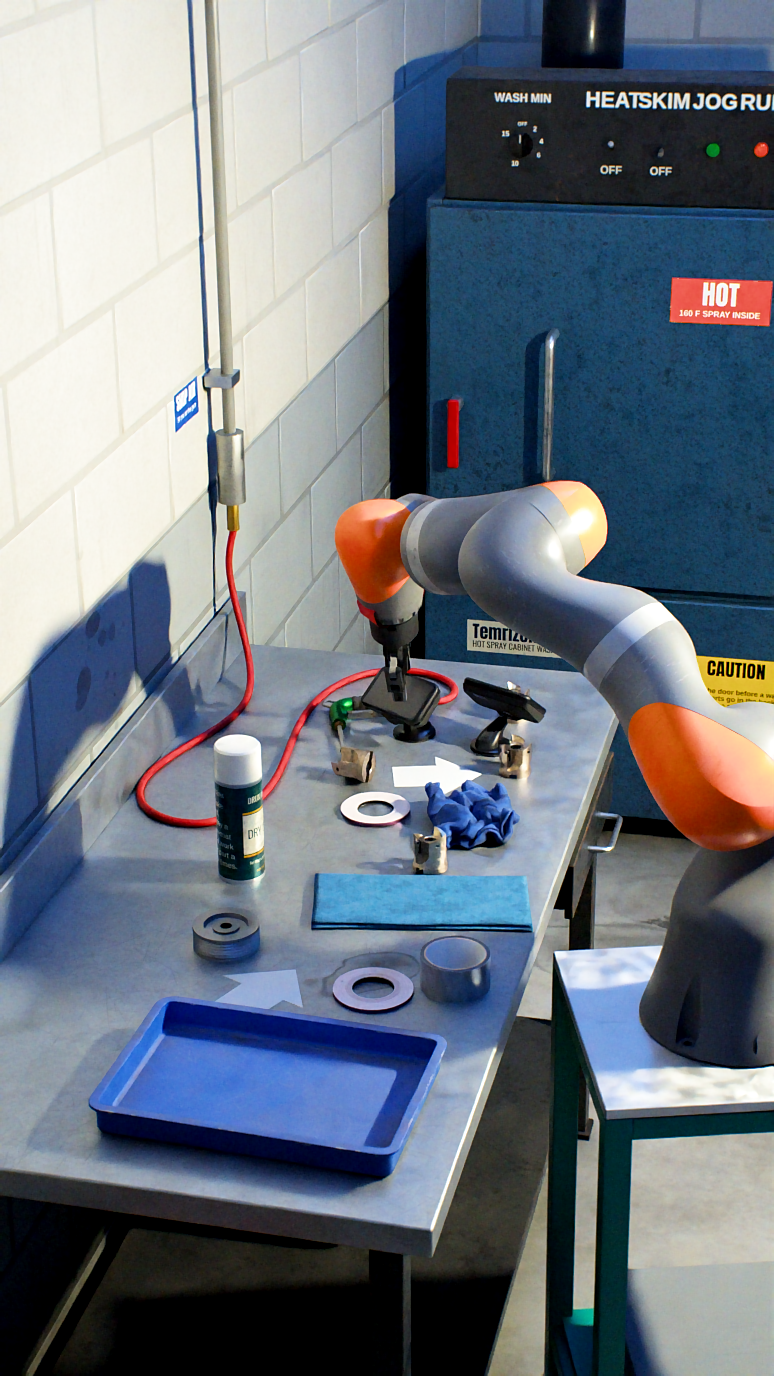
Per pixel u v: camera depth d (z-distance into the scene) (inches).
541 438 189.18
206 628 148.83
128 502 132.69
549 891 123.68
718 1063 113.30
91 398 125.44
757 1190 157.40
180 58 135.20
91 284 123.89
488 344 187.03
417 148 197.56
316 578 177.18
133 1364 129.24
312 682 150.28
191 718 145.24
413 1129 103.45
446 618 198.60
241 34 146.30
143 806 132.97
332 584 181.98
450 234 184.10
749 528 187.90
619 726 198.70
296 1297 134.21
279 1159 101.19
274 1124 103.62
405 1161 101.23
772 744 108.56
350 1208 98.19
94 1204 100.83
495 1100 152.35
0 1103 105.91
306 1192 99.27
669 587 191.75
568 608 112.96
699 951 112.96
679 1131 111.04
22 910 119.67
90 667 129.00
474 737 142.01
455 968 116.14
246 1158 101.61
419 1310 133.00
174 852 128.43
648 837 205.41
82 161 121.12
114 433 129.51
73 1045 110.29
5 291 112.55
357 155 177.77
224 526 151.85
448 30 205.45
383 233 188.28
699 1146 162.09
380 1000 113.09
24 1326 128.75
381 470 195.39
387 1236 97.49
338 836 129.94
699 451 186.28
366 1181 99.93
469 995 113.13
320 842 129.29
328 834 130.18
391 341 194.73
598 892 196.14
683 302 181.62
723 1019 112.98
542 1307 146.39
